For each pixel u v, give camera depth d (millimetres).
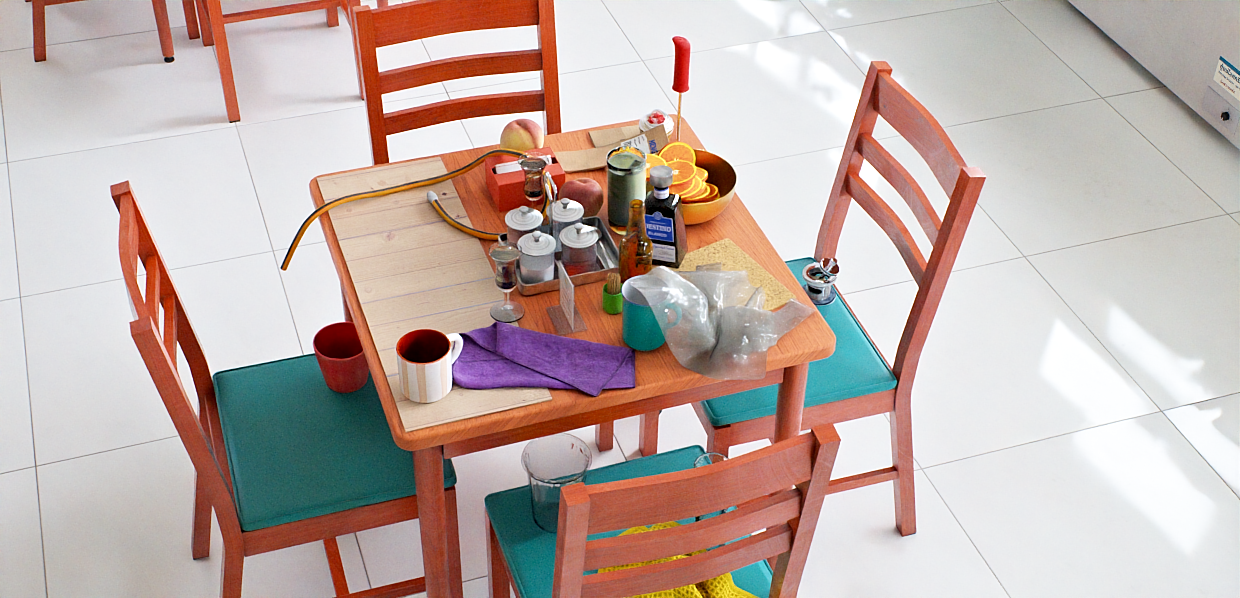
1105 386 3745
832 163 4436
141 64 4760
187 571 3252
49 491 3417
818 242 3334
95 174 4320
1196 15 4513
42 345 3778
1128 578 3293
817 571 3286
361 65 3269
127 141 4445
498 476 3475
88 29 4910
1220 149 4526
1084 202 4315
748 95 4701
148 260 2800
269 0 5077
